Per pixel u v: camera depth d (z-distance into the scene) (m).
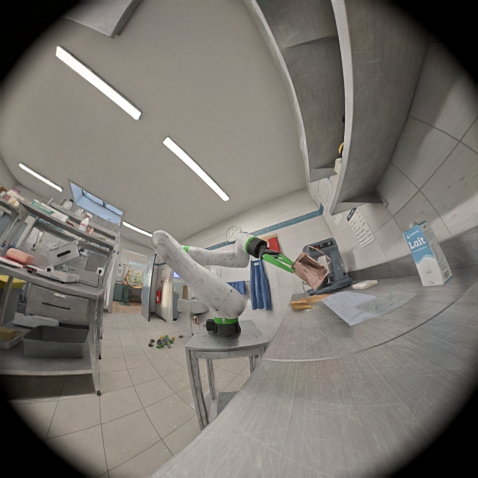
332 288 0.605
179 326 1.973
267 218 1.687
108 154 0.567
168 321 2.016
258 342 0.305
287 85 0.334
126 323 1.238
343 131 0.267
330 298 0.445
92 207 1.192
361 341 0.072
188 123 0.663
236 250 0.611
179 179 1.260
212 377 0.354
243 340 0.335
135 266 6.510
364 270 0.478
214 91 0.429
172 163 1.028
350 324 0.140
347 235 0.712
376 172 0.193
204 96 0.457
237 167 1.222
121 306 2.170
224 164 1.169
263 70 0.261
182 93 0.386
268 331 1.027
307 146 0.407
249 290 1.392
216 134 0.824
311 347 0.131
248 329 0.455
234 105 0.567
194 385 0.173
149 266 2.712
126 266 5.799
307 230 1.277
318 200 1.185
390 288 0.156
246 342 0.316
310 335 0.179
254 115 0.660
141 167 0.932
